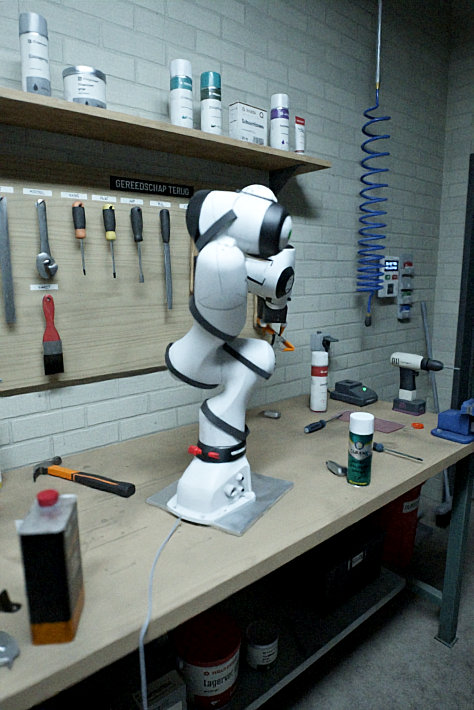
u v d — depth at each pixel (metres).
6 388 1.208
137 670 1.418
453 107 2.469
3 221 1.125
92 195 1.286
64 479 1.207
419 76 2.286
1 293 1.169
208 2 1.457
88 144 1.278
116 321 1.387
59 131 1.199
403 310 2.436
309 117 1.822
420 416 1.715
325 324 2.061
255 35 1.596
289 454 1.369
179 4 1.393
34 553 0.632
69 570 0.661
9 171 1.141
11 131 1.148
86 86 1.109
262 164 1.601
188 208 0.888
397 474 1.226
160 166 1.431
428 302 2.644
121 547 0.906
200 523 0.994
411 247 2.444
